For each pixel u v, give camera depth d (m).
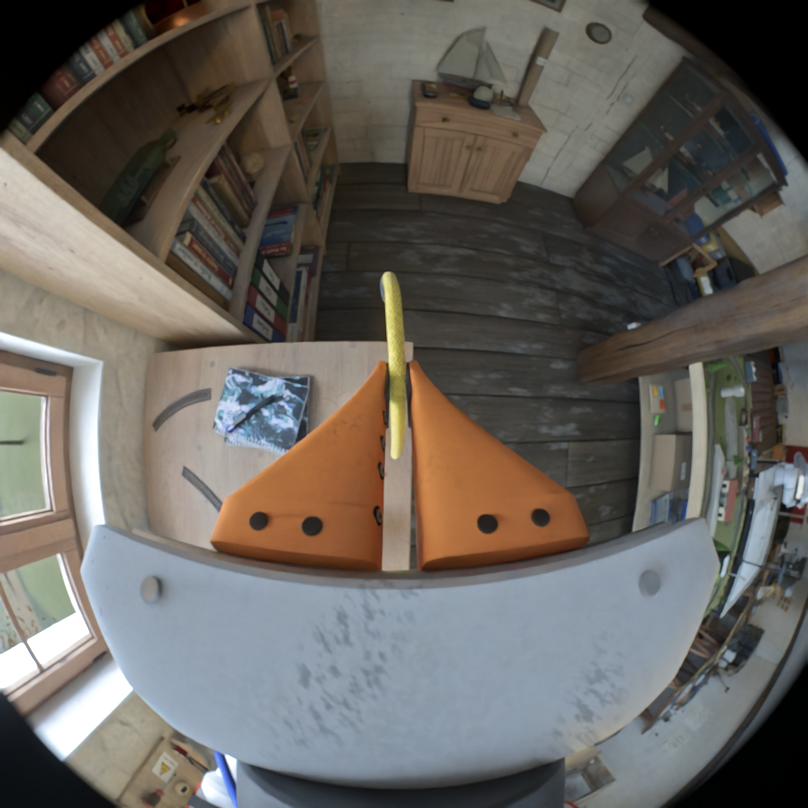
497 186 1.337
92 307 0.323
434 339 1.465
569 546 0.050
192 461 0.557
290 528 0.051
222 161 0.400
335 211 1.495
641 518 1.156
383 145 1.370
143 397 0.568
